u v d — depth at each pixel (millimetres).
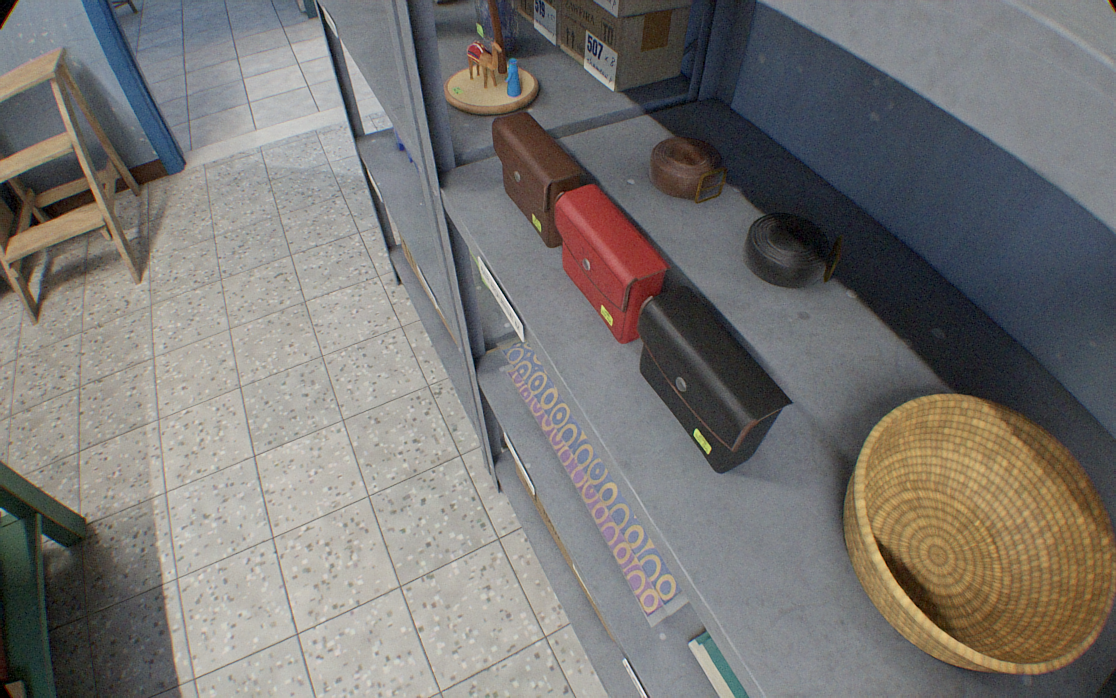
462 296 864
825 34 141
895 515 416
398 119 758
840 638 368
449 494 1394
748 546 409
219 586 1236
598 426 469
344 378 1603
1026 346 532
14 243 1648
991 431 401
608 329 534
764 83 724
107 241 1967
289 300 1784
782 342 527
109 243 1959
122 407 1525
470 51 759
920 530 408
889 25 124
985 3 101
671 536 413
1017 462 397
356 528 1336
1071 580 341
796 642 367
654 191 665
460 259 806
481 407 1064
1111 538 324
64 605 1177
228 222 2023
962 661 298
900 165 592
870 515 417
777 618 377
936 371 508
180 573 1249
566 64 862
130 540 1290
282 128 2420
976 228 539
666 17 752
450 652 1172
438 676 1142
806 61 649
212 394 1560
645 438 463
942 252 585
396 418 1525
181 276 1850
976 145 505
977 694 340
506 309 567
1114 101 86
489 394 948
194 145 2353
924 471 430
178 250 1931
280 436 1484
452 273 791
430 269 1129
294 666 1141
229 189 2148
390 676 1139
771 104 728
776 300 560
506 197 654
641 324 451
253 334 1697
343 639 1180
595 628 1081
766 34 686
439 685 1132
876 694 345
